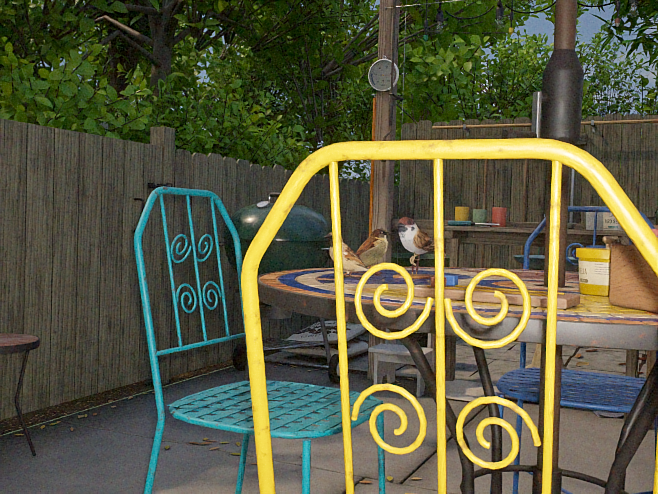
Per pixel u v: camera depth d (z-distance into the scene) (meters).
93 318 3.318
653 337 0.835
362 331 4.745
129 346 3.546
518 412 0.631
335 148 0.645
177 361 3.893
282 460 2.648
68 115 6.195
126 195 3.482
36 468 2.497
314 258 3.761
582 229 3.663
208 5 8.857
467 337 0.622
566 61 1.342
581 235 3.666
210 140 7.653
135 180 3.535
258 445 0.737
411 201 6.858
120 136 6.687
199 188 4.008
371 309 0.967
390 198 4.053
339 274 0.673
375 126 4.050
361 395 0.687
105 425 3.028
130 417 3.159
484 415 3.375
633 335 0.837
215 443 2.826
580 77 1.345
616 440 3.045
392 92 3.868
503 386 1.861
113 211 3.406
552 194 0.587
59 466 2.522
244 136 8.079
